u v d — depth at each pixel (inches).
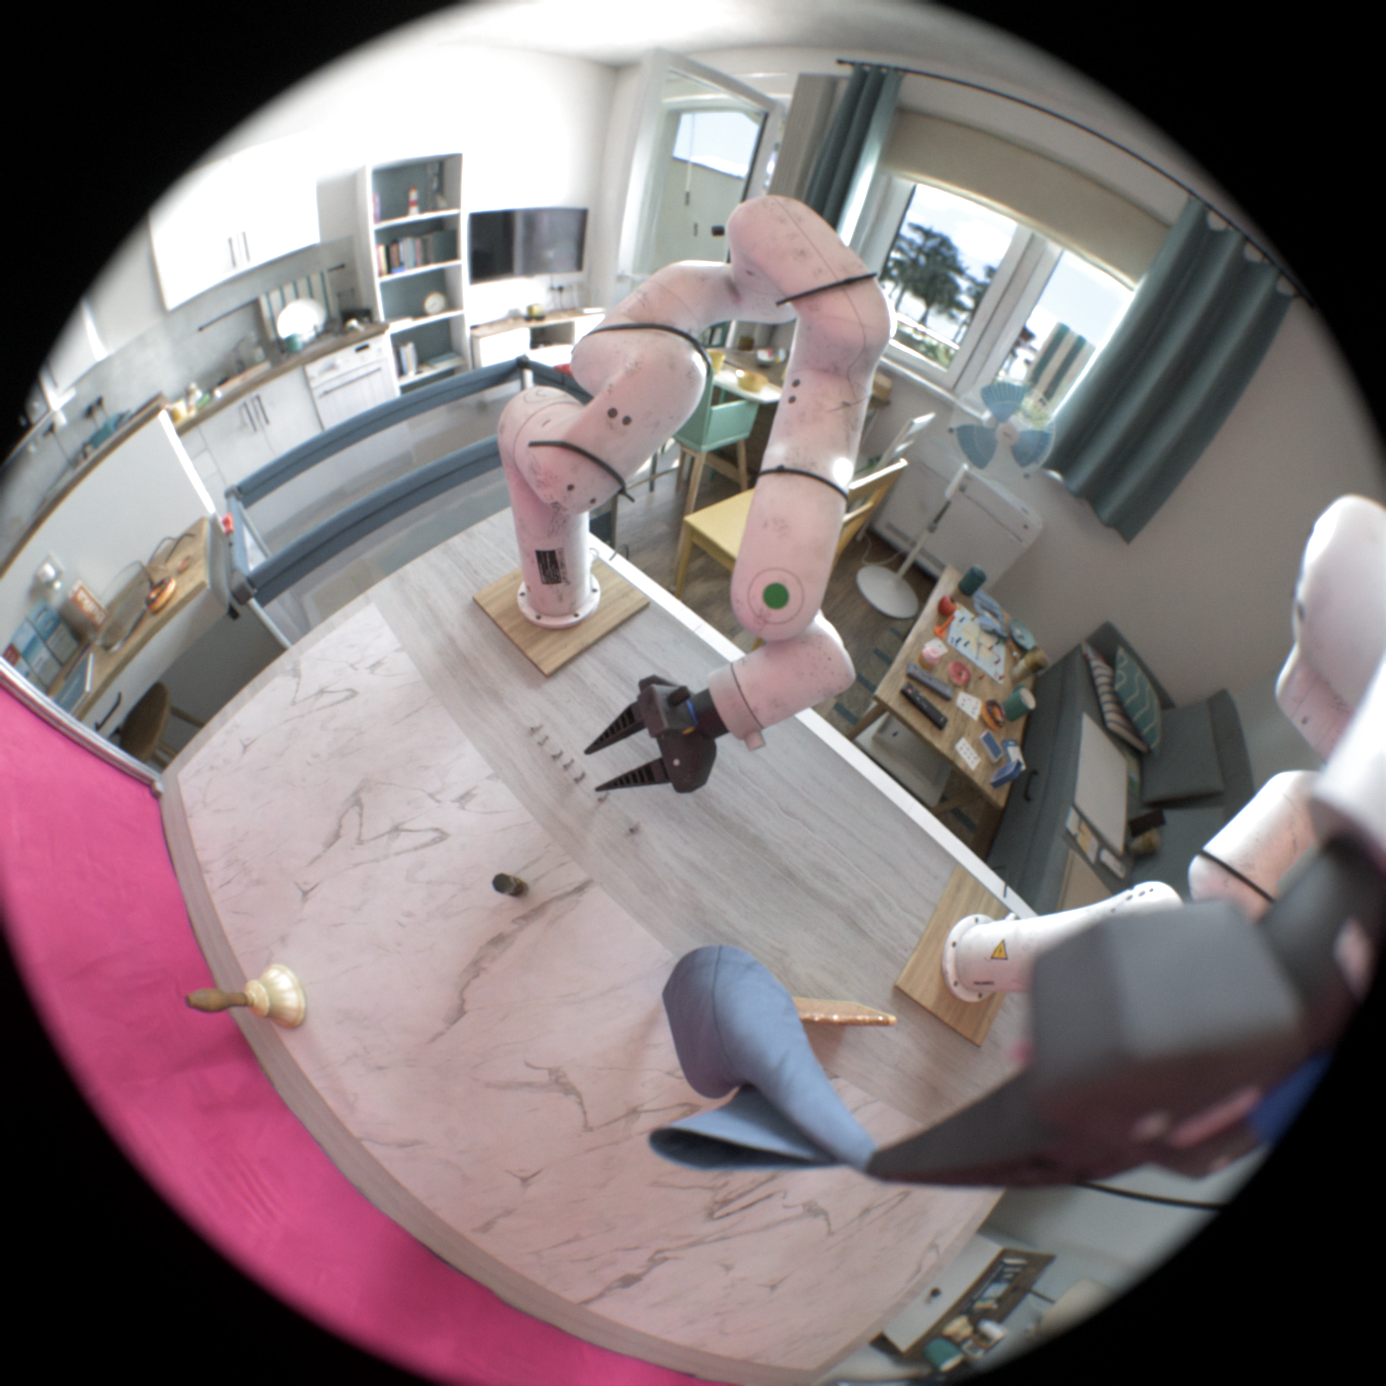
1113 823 41.36
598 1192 9.58
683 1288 6.58
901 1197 9.96
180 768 13.19
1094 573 57.25
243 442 39.09
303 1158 5.43
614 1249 7.76
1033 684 76.43
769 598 12.33
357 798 16.22
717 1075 9.24
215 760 14.35
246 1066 7.03
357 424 36.30
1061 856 38.10
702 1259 7.85
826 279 8.49
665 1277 6.97
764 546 12.03
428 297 55.51
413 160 24.79
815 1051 14.54
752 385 51.18
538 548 18.29
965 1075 13.96
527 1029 13.23
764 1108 7.38
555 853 17.32
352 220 29.91
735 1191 10.34
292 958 11.50
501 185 44.51
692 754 16.28
